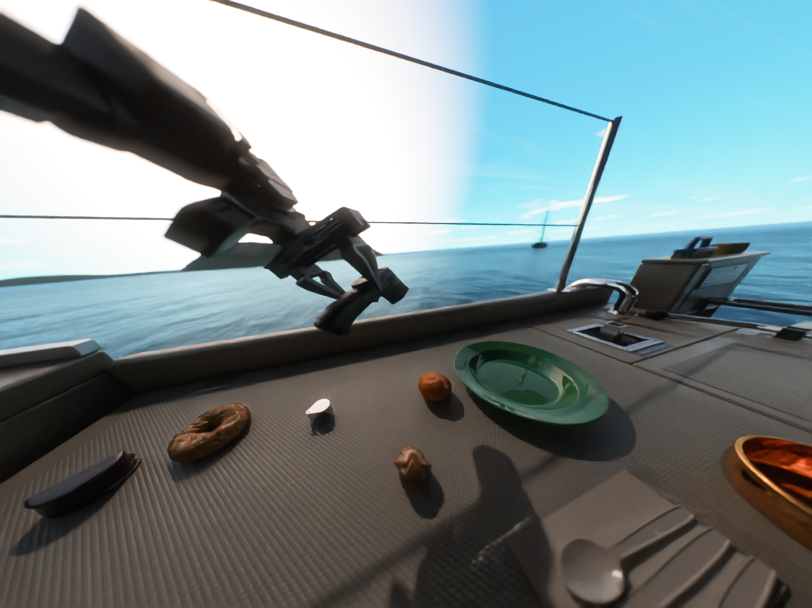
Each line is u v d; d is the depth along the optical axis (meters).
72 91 0.077
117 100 0.090
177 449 0.229
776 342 0.399
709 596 0.124
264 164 0.176
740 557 0.138
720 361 0.352
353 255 0.186
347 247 0.188
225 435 0.251
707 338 0.438
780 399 0.266
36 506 0.179
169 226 0.108
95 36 0.081
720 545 0.142
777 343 0.396
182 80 0.108
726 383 0.300
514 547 0.149
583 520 0.161
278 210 0.172
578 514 0.165
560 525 0.160
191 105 0.102
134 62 0.084
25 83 0.071
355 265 0.198
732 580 0.128
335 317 0.199
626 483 0.184
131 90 0.089
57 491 0.189
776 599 0.121
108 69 0.086
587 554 0.143
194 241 0.117
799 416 0.240
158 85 0.090
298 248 0.208
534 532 0.157
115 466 0.214
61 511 0.187
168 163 0.123
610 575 0.133
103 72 0.086
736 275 0.628
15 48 0.066
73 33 0.081
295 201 0.184
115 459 0.218
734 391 0.284
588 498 0.175
